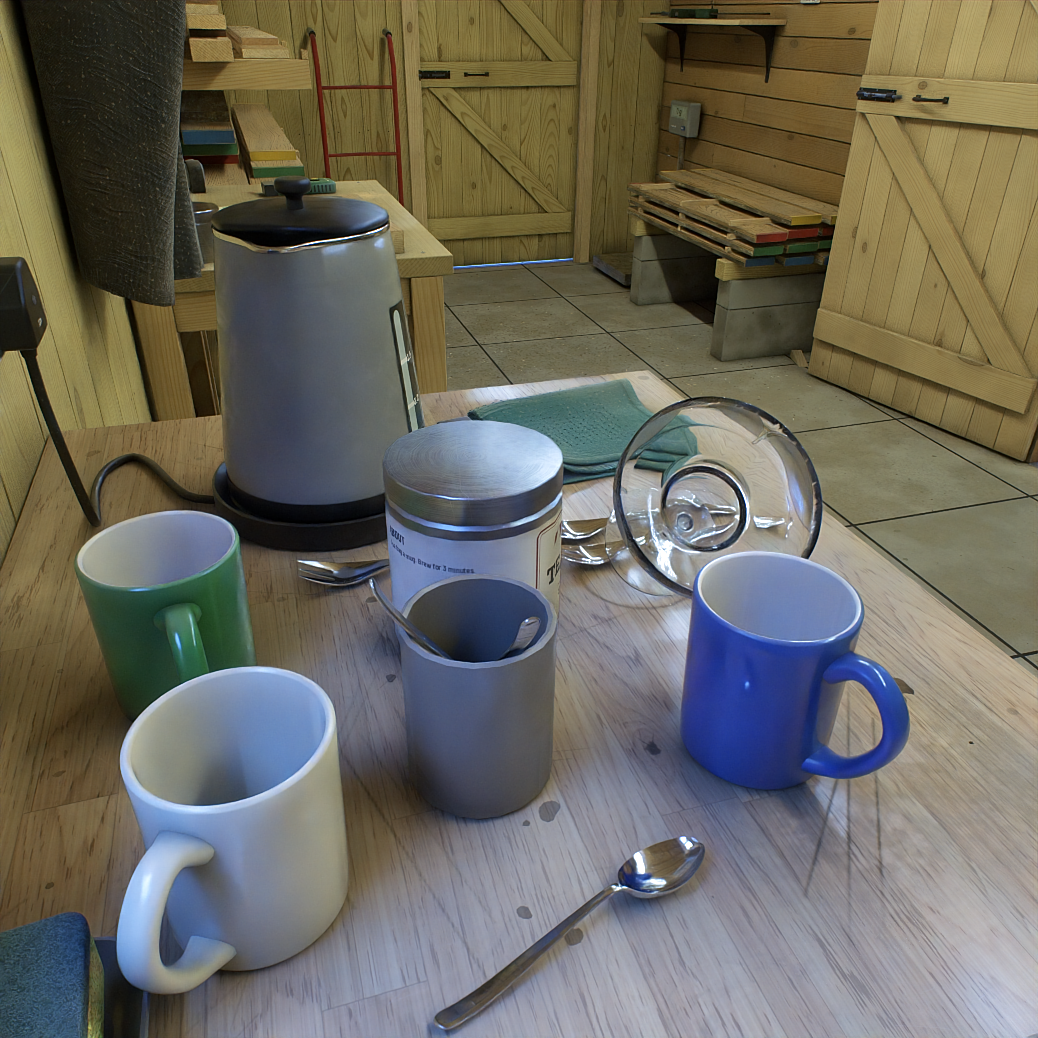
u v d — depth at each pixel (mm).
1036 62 2499
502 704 389
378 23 4214
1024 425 2768
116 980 344
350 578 602
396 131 4268
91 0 948
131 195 1021
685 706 456
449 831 420
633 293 4351
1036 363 2690
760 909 385
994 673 524
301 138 4349
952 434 3011
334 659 531
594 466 743
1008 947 372
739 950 369
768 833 421
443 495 461
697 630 426
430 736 405
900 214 2969
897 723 387
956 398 2948
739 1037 338
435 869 401
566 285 4646
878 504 2579
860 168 3062
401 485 472
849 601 429
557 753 464
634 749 467
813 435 3000
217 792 396
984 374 2818
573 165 4852
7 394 703
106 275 1047
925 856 411
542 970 360
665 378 3466
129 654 447
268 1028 340
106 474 731
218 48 2144
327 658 531
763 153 3953
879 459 2840
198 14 2210
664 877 396
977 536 2424
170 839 311
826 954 368
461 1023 342
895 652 540
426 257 1580
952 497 2619
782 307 3594
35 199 919
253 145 2650
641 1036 338
